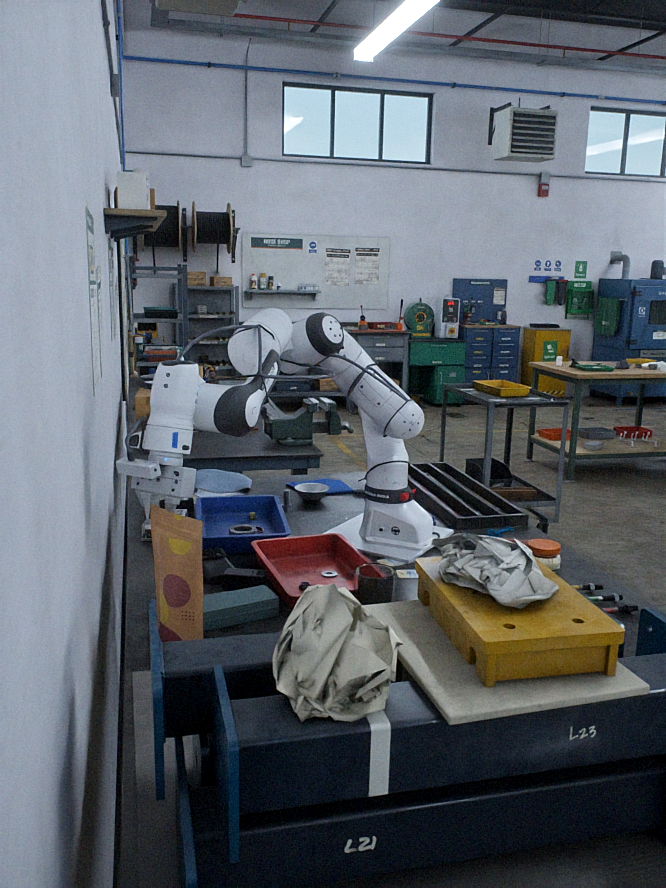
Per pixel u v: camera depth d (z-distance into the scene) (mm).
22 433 696
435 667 970
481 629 940
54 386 977
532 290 10005
